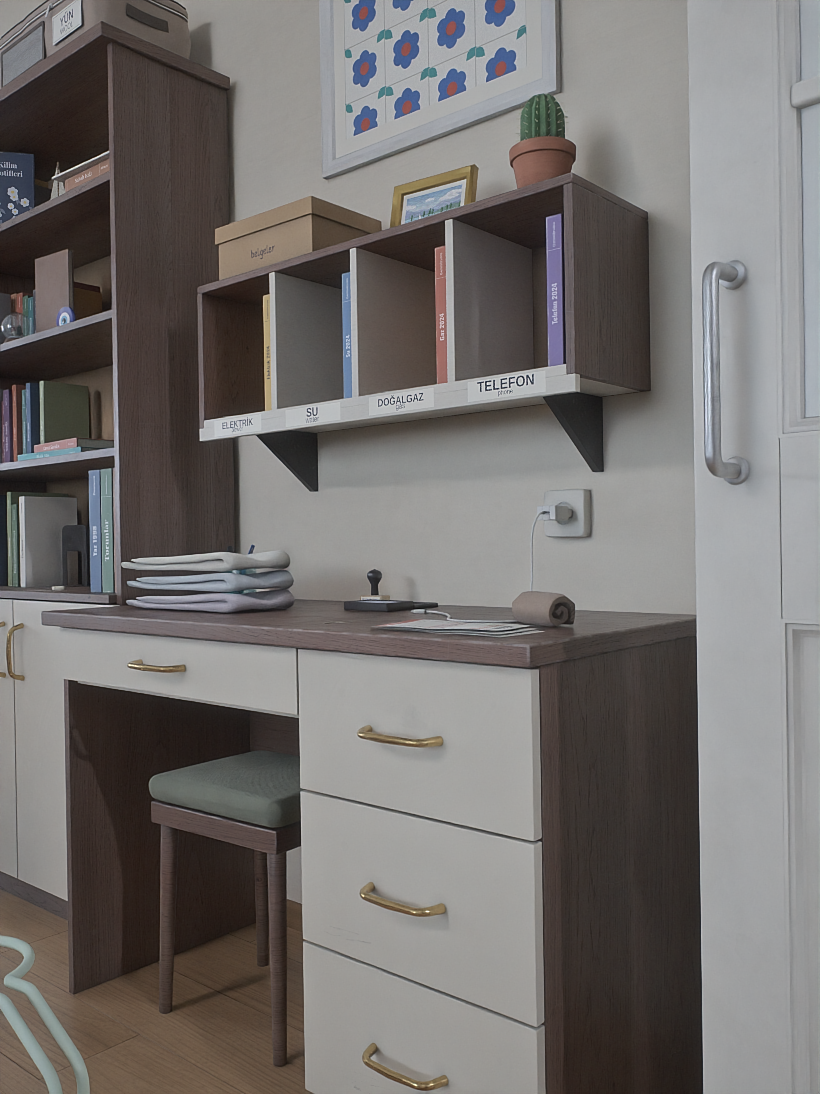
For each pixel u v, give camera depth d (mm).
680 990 1445
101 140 2575
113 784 1974
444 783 1249
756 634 973
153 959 2042
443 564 1914
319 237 1851
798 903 950
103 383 2672
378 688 1324
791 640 950
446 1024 1253
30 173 2565
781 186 950
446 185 1772
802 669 948
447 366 1596
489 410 1823
